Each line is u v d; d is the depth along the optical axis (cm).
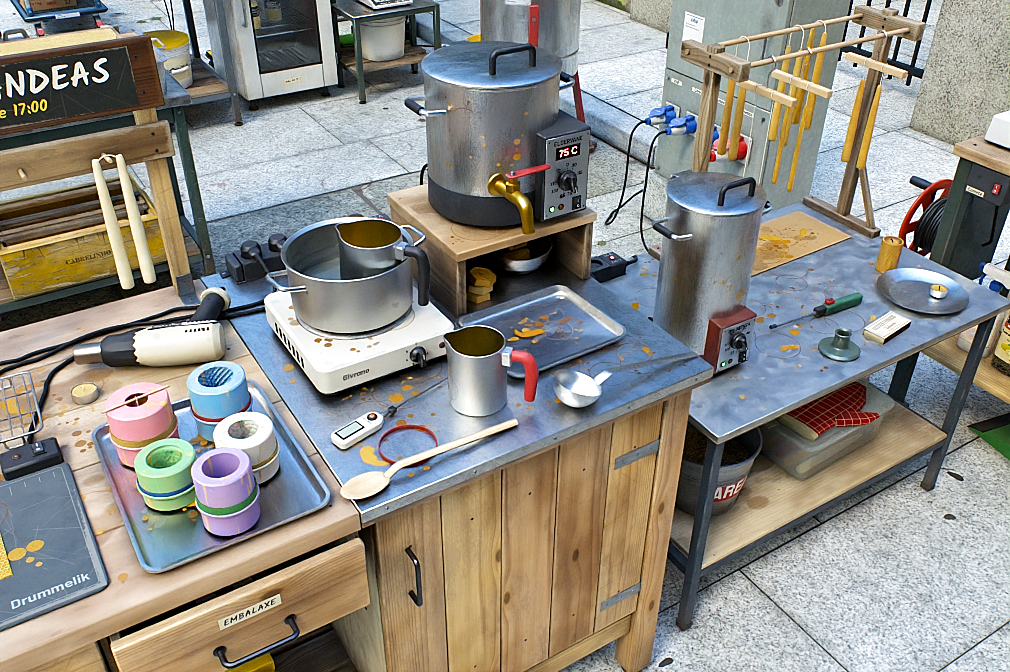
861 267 234.1
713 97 203.4
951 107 428.2
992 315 218.6
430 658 160.6
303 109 492.0
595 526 168.1
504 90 151.7
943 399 290.3
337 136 461.8
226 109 491.0
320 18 477.9
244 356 159.7
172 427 135.5
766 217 256.6
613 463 161.4
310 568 125.9
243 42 462.8
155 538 124.5
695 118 349.2
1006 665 209.9
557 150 159.9
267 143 453.7
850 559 235.5
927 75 433.7
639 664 203.5
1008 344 255.5
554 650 182.0
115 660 115.6
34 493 130.8
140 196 331.6
